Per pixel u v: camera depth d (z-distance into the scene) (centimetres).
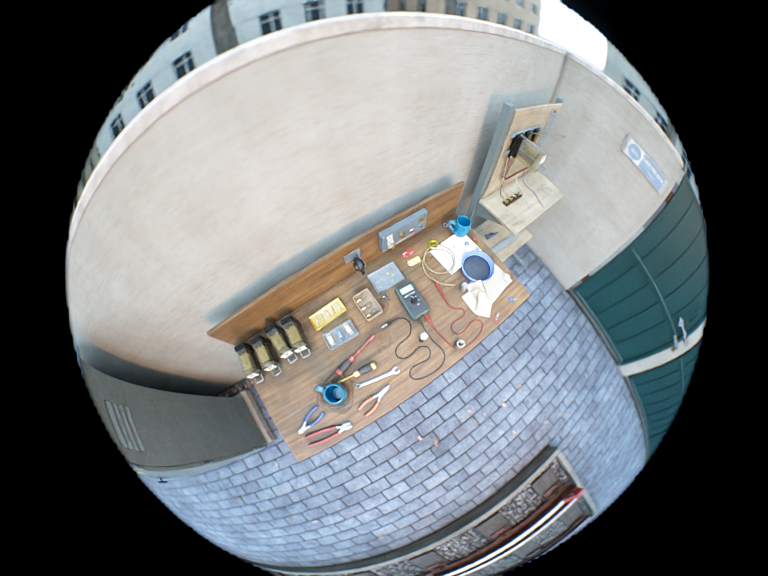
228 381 156.3
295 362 103.0
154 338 73.9
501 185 126.8
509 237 178.5
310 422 91.0
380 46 48.8
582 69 74.8
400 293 113.1
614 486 83.9
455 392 167.1
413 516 120.9
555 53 74.1
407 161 97.9
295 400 95.2
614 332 158.8
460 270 122.5
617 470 99.3
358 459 145.1
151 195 41.2
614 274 141.6
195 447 72.0
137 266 49.8
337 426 89.8
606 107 79.8
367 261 121.1
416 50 54.5
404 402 165.1
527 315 192.1
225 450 92.5
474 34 54.6
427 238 131.1
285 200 76.8
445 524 114.8
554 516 80.3
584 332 181.2
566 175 143.4
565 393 158.4
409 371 101.4
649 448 81.2
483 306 112.0
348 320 109.7
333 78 51.5
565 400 155.6
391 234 108.2
